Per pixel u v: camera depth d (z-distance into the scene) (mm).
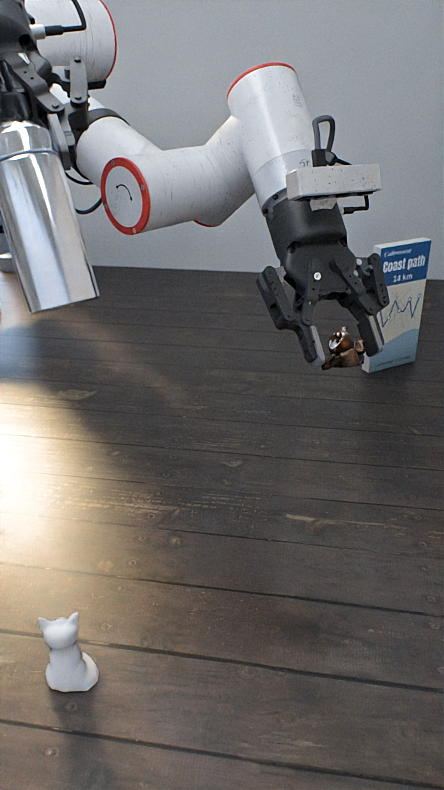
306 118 672
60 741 515
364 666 575
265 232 1535
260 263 1571
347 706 540
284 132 657
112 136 707
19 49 504
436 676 565
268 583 665
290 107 664
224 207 759
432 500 783
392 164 1420
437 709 537
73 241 443
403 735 517
